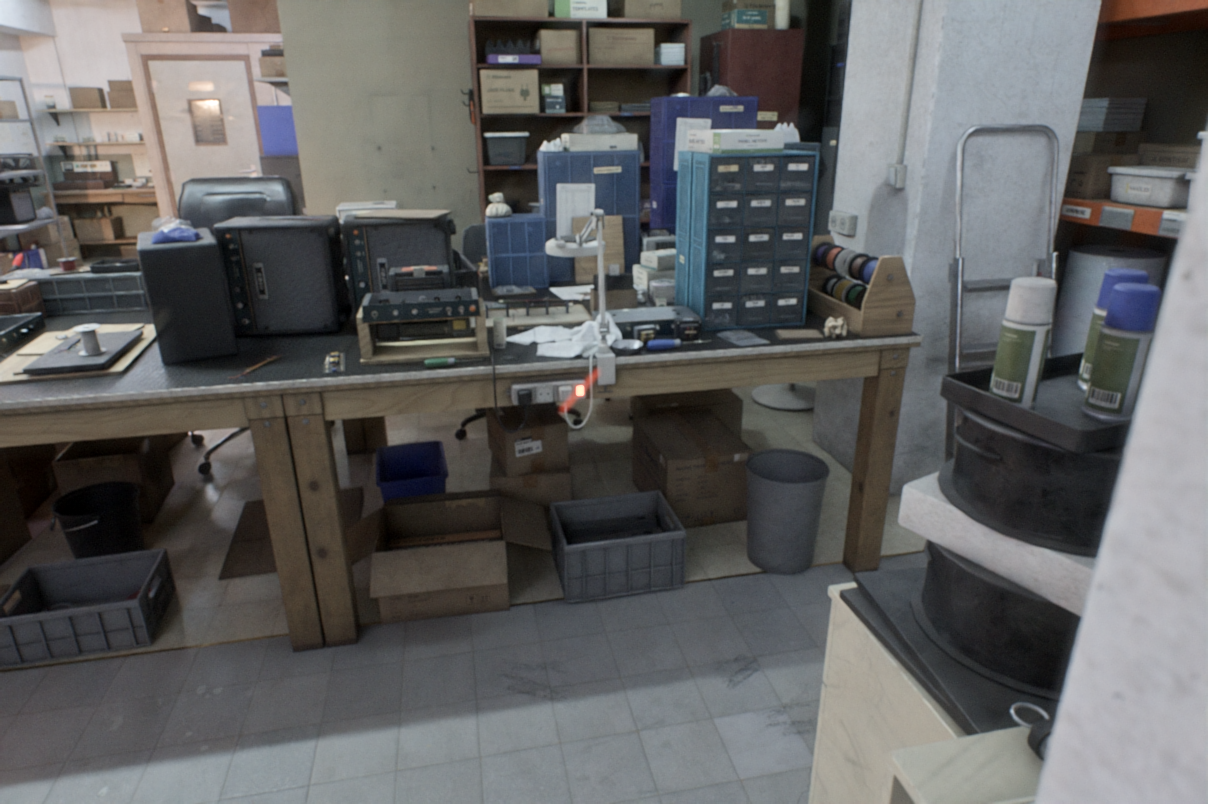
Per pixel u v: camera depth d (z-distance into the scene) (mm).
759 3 4667
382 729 1935
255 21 6921
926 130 2586
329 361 2027
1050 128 2644
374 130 4747
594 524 2583
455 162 4910
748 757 1839
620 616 2364
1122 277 906
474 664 2163
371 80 4647
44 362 1963
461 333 2323
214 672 2140
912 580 1137
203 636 2291
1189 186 2542
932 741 941
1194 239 210
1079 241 3607
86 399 1830
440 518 2569
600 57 4530
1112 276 915
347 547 2205
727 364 2189
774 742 1882
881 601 1089
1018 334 876
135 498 2625
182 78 6812
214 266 2027
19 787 1773
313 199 4813
